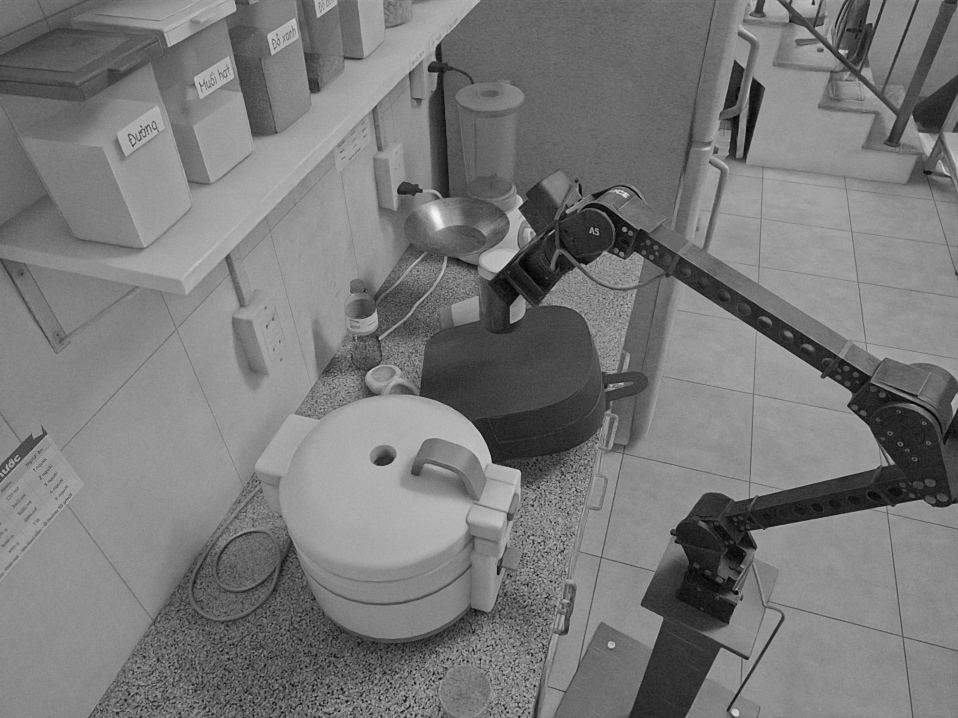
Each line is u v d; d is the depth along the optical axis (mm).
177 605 1033
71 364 782
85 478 836
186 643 990
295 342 1266
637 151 1585
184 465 1019
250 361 1124
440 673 951
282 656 973
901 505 2111
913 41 3811
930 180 3511
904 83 3959
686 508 2122
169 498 1000
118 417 870
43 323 731
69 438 800
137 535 949
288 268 1192
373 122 1396
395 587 835
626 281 1582
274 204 708
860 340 2654
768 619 1861
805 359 770
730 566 1078
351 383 1364
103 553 891
